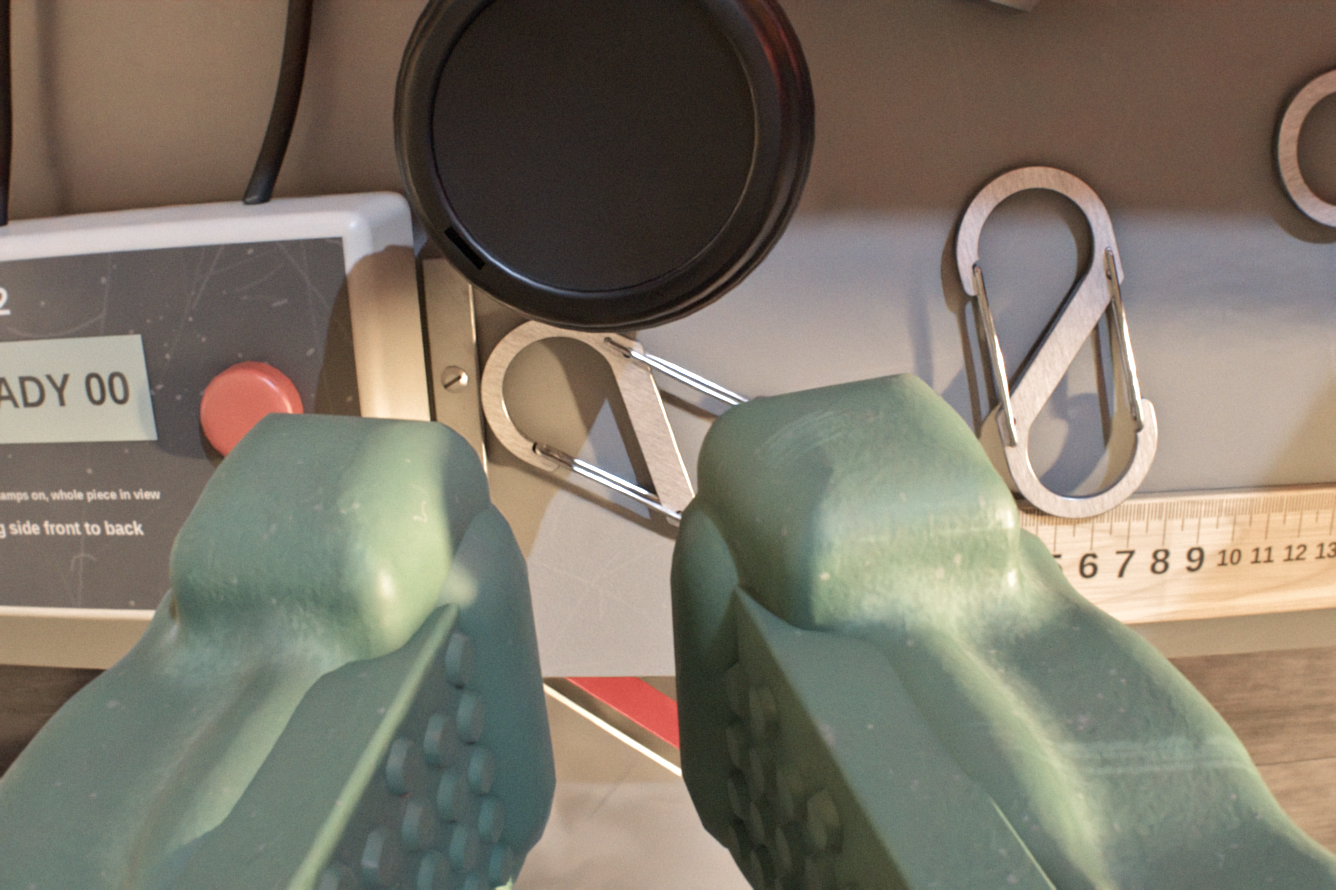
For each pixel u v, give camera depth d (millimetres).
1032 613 62
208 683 60
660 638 315
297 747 54
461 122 170
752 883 76
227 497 61
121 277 242
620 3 166
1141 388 289
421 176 170
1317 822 1268
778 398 66
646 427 291
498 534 67
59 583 266
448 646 62
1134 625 310
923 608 60
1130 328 284
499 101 170
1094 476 297
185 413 251
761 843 68
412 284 274
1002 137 271
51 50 270
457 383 289
